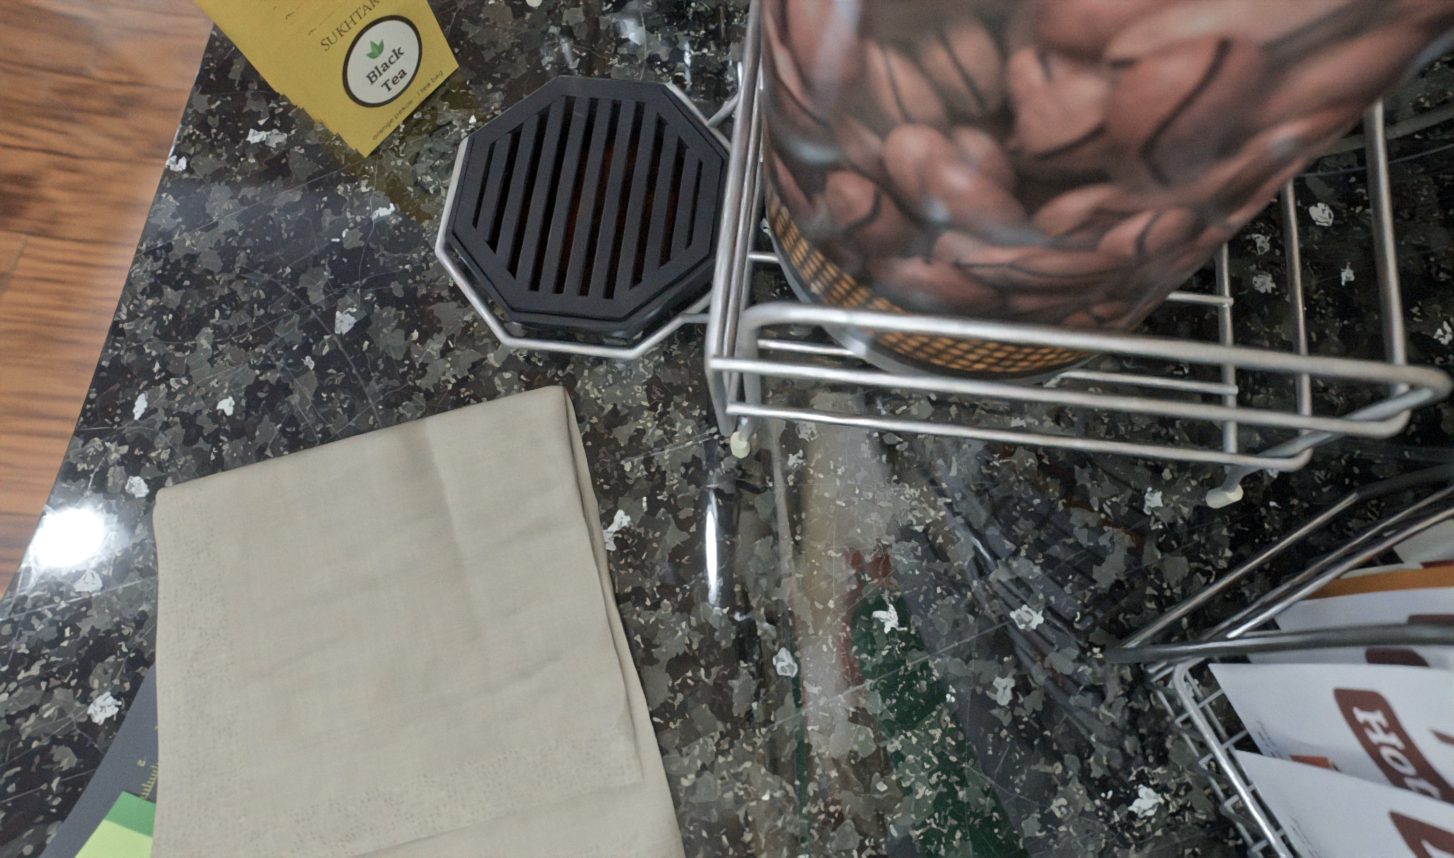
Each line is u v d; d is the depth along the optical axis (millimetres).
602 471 343
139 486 346
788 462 342
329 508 335
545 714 314
